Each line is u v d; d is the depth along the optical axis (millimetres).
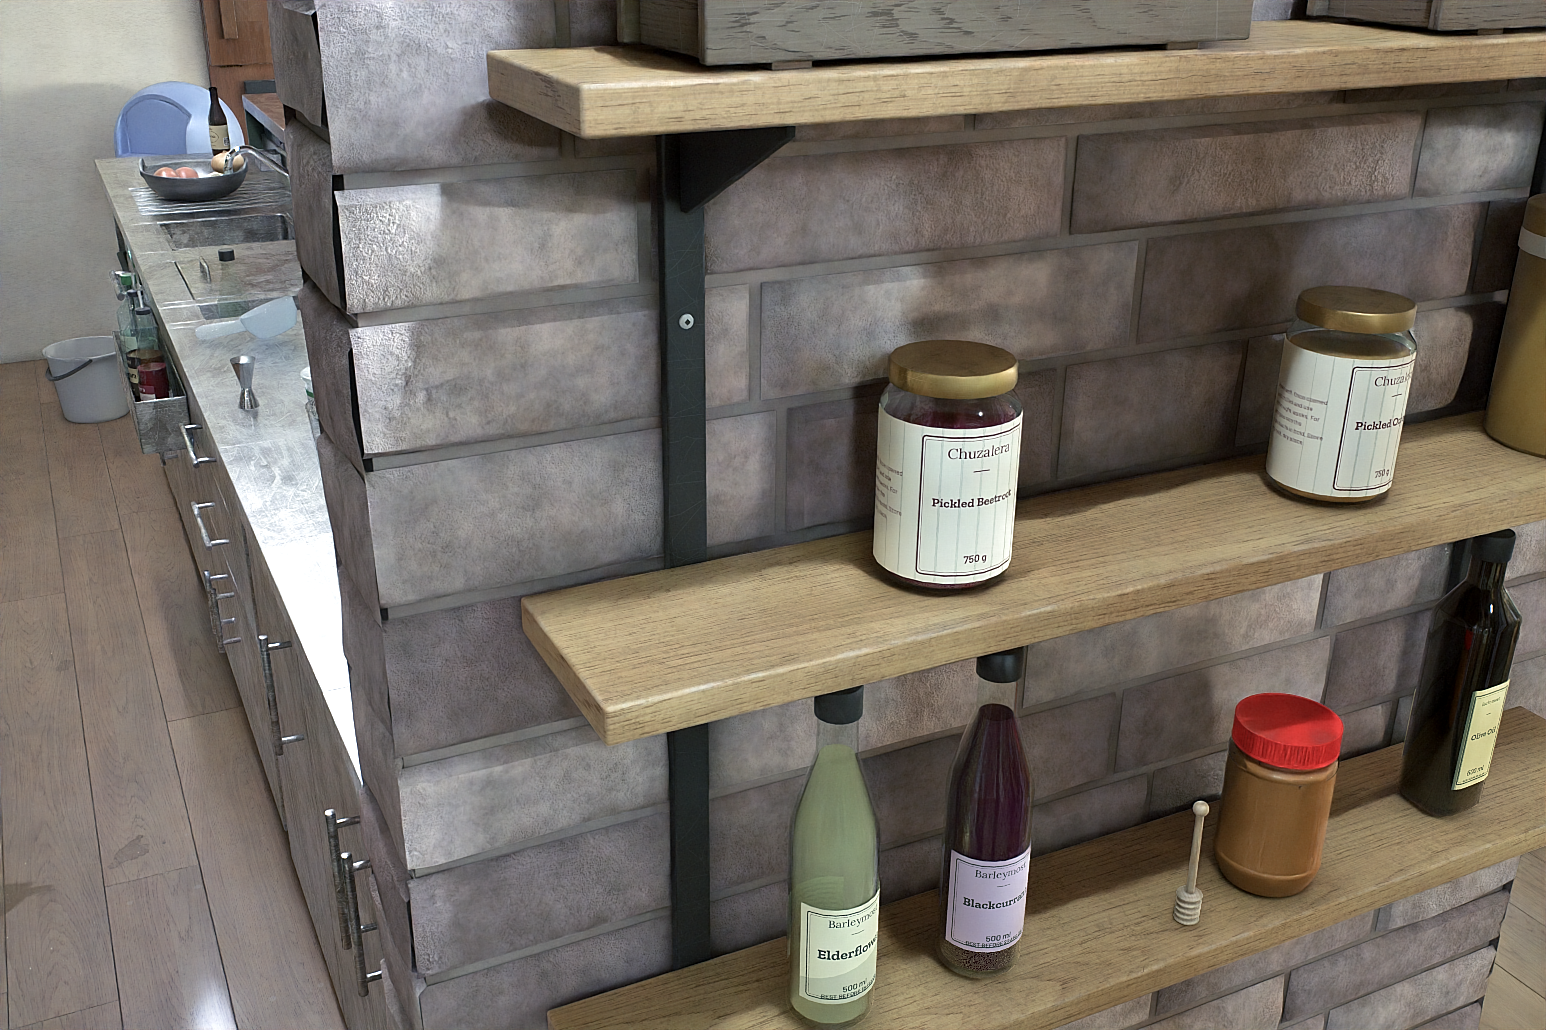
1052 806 1304
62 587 4054
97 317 5956
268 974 2646
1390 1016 1671
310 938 2736
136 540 4341
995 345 1085
